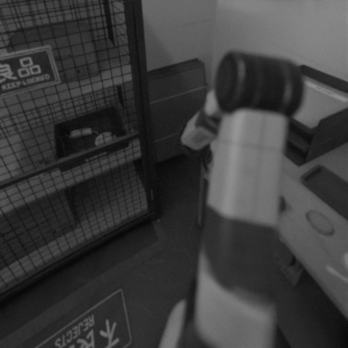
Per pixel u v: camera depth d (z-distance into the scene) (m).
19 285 1.046
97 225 1.232
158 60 1.541
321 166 0.765
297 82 0.287
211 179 0.346
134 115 1.659
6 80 0.659
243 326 0.271
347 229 0.627
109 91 1.485
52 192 0.917
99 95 1.467
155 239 1.235
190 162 1.652
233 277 0.278
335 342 0.819
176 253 1.174
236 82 0.293
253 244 0.283
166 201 1.410
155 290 1.064
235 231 0.284
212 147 0.892
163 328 0.970
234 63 0.309
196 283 0.343
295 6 1.033
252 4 1.258
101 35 1.268
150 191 1.171
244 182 0.289
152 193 1.167
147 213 1.245
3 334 1.005
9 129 1.315
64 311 1.037
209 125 0.442
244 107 0.295
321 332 0.838
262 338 0.264
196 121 0.485
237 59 0.304
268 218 0.286
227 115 0.325
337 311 0.879
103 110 1.325
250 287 0.273
